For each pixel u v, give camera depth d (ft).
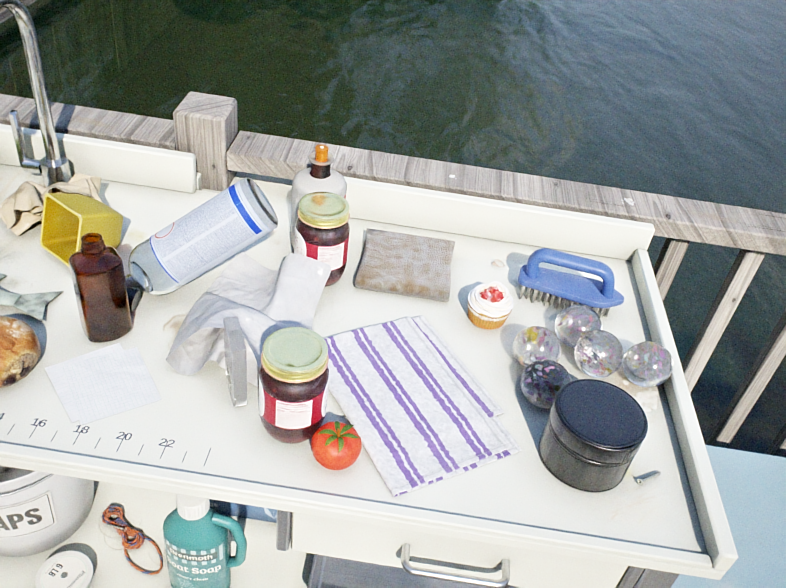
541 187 4.214
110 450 2.753
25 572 4.312
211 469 2.738
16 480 3.799
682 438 3.060
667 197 4.289
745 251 4.300
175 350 3.141
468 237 4.132
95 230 3.465
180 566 4.070
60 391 2.941
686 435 3.025
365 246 3.829
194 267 3.308
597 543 2.646
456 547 2.852
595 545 2.638
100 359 3.093
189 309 3.408
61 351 3.114
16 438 2.748
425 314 3.570
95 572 4.359
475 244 4.086
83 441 2.771
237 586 4.390
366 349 3.289
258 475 2.740
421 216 4.087
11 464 2.701
